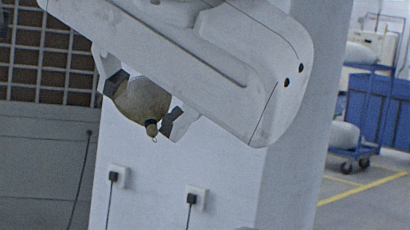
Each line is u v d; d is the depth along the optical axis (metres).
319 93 3.290
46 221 3.711
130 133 3.338
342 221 5.217
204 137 3.152
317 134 3.383
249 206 3.094
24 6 3.428
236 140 3.079
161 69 0.550
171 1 0.514
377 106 7.386
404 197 6.161
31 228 3.703
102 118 3.402
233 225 3.145
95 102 3.627
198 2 0.520
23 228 3.694
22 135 3.564
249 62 0.493
